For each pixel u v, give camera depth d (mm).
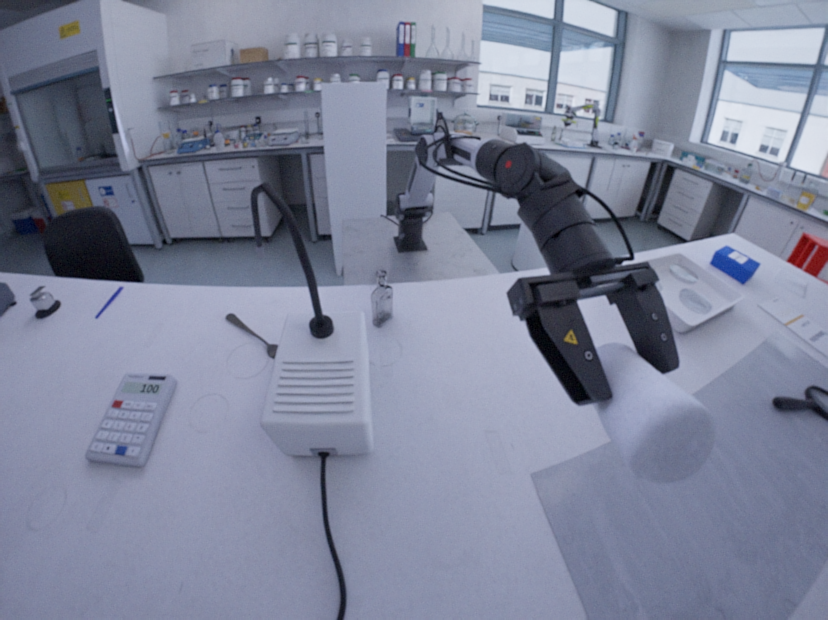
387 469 260
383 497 229
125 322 405
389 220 972
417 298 564
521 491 227
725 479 168
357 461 267
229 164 2019
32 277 447
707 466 190
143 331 398
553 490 221
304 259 302
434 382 382
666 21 2348
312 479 240
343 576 148
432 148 478
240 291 546
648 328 160
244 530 174
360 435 241
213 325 447
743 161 1971
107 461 184
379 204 1811
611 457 242
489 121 2828
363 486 239
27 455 149
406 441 295
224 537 162
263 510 198
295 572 147
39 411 201
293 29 2232
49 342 307
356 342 334
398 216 745
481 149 345
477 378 386
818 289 429
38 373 248
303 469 250
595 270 192
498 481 241
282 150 2008
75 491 145
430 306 542
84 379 274
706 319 390
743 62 1945
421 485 243
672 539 137
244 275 1929
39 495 123
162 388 294
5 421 166
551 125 2934
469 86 2359
